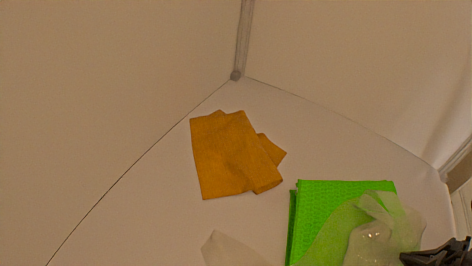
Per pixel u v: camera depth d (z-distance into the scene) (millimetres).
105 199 285
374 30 334
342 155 421
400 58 333
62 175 193
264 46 532
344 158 414
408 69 335
